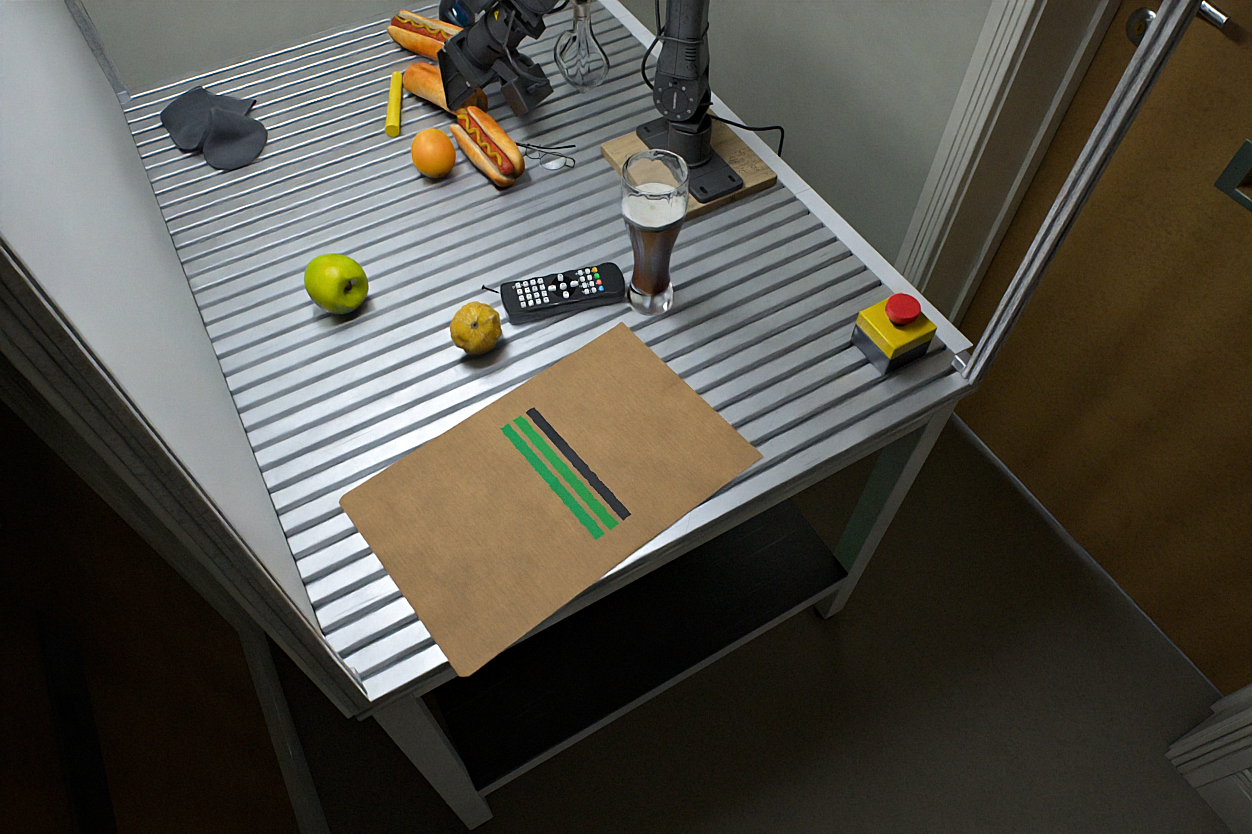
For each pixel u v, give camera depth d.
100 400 0.414
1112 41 1.267
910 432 1.146
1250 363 1.281
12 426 0.935
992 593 1.712
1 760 0.633
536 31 1.173
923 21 1.367
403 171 1.280
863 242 1.195
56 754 0.714
